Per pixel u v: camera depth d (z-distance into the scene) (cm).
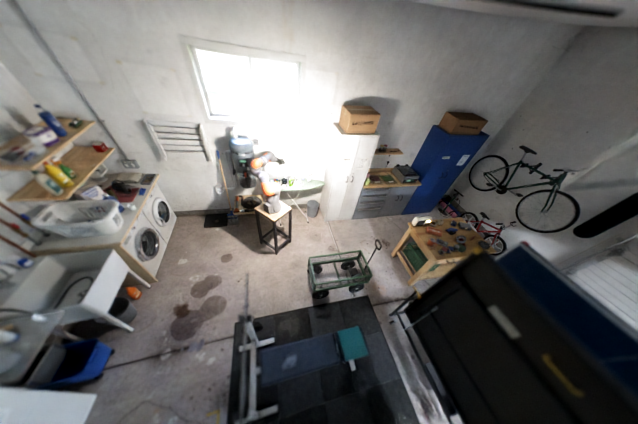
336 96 282.3
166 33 209.0
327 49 244.1
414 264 323.4
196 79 236.2
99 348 203.4
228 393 215.0
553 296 154.8
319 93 274.7
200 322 255.6
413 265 325.7
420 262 334.6
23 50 202.2
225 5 204.2
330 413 213.7
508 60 307.5
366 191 368.8
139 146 274.2
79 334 237.1
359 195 373.6
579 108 307.6
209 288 285.4
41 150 192.4
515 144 376.7
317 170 363.9
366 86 282.6
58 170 203.8
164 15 201.2
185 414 202.7
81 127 232.4
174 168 304.2
